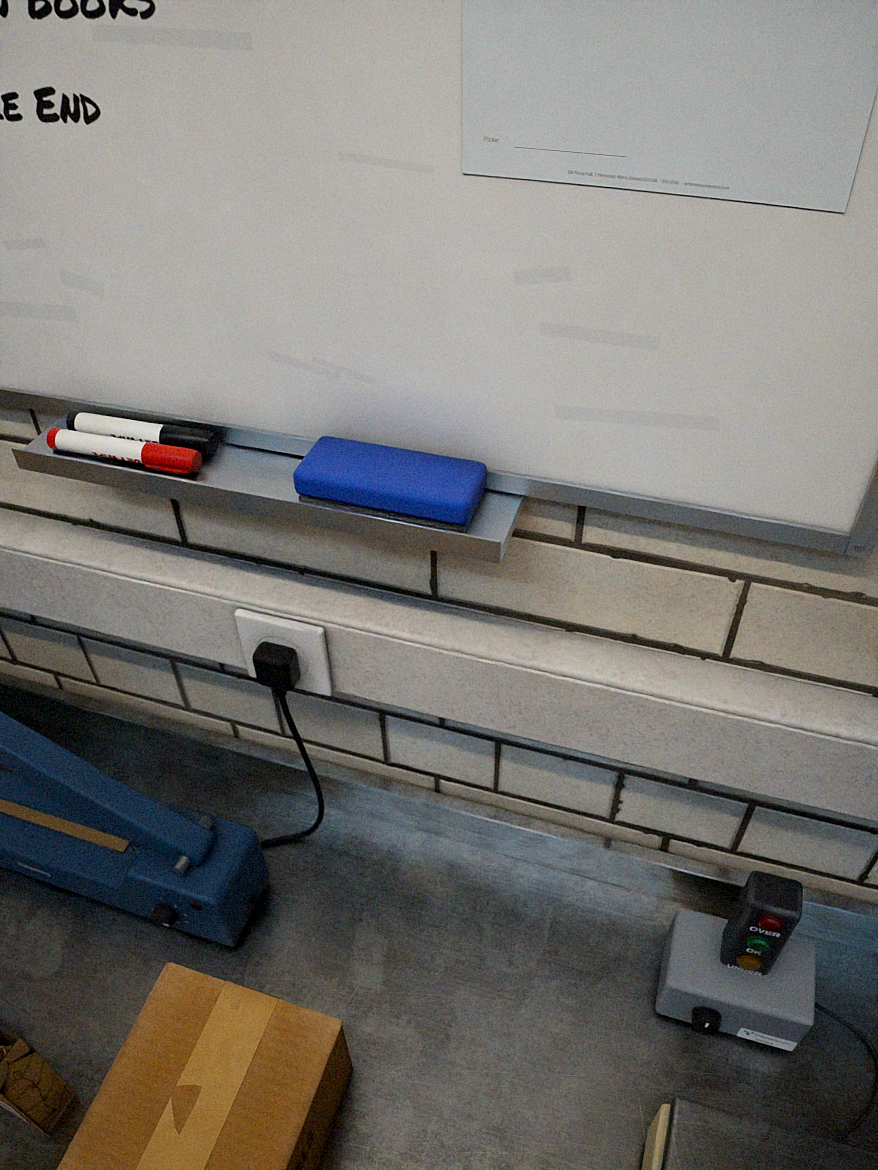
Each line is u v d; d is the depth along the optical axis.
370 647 0.753
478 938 0.877
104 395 0.708
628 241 0.498
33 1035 0.809
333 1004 0.830
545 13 0.434
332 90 0.493
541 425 0.597
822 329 0.495
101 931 0.886
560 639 0.726
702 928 0.802
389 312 0.577
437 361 0.590
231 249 0.583
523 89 0.461
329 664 0.787
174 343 0.650
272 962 0.862
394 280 0.561
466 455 0.634
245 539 0.789
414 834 0.966
